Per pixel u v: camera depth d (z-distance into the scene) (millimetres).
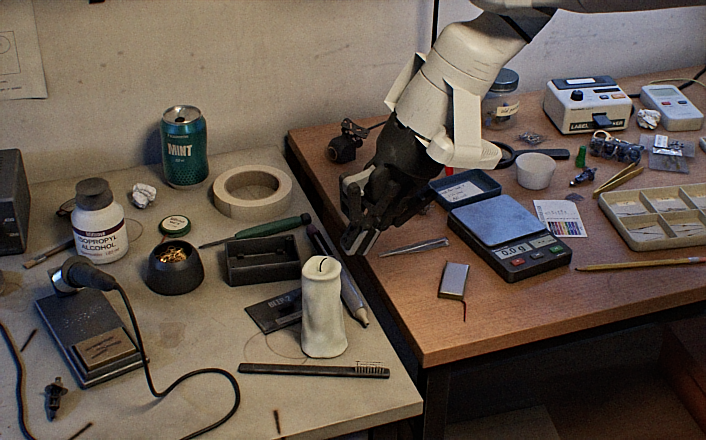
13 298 1152
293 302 1148
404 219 1016
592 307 1122
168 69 1375
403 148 925
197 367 1055
